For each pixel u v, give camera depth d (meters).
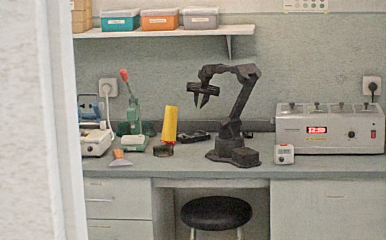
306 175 2.986
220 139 3.181
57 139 0.655
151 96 3.621
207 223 3.180
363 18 3.398
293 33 3.458
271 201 3.055
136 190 3.118
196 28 3.325
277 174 3.000
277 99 3.547
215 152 3.208
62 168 0.661
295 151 3.186
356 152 3.153
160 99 3.620
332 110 3.217
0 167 0.625
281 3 3.430
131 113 3.320
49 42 0.633
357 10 3.393
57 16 0.627
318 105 3.255
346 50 3.446
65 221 0.674
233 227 3.195
